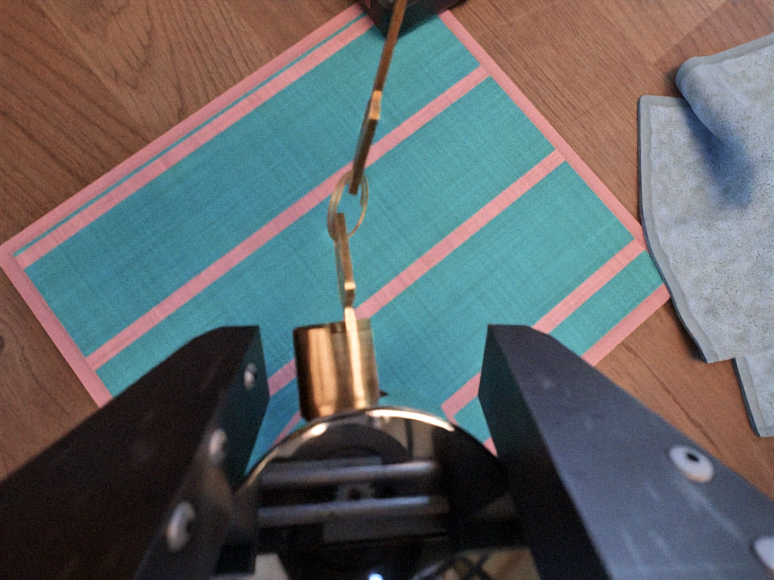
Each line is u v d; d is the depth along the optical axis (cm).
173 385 8.0
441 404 18.3
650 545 5.2
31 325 18.5
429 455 8.5
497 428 9.4
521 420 7.8
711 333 18.6
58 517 5.5
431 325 18.8
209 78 20.6
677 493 5.9
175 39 20.8
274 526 8.0
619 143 20.9
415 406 9.0
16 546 5.2
